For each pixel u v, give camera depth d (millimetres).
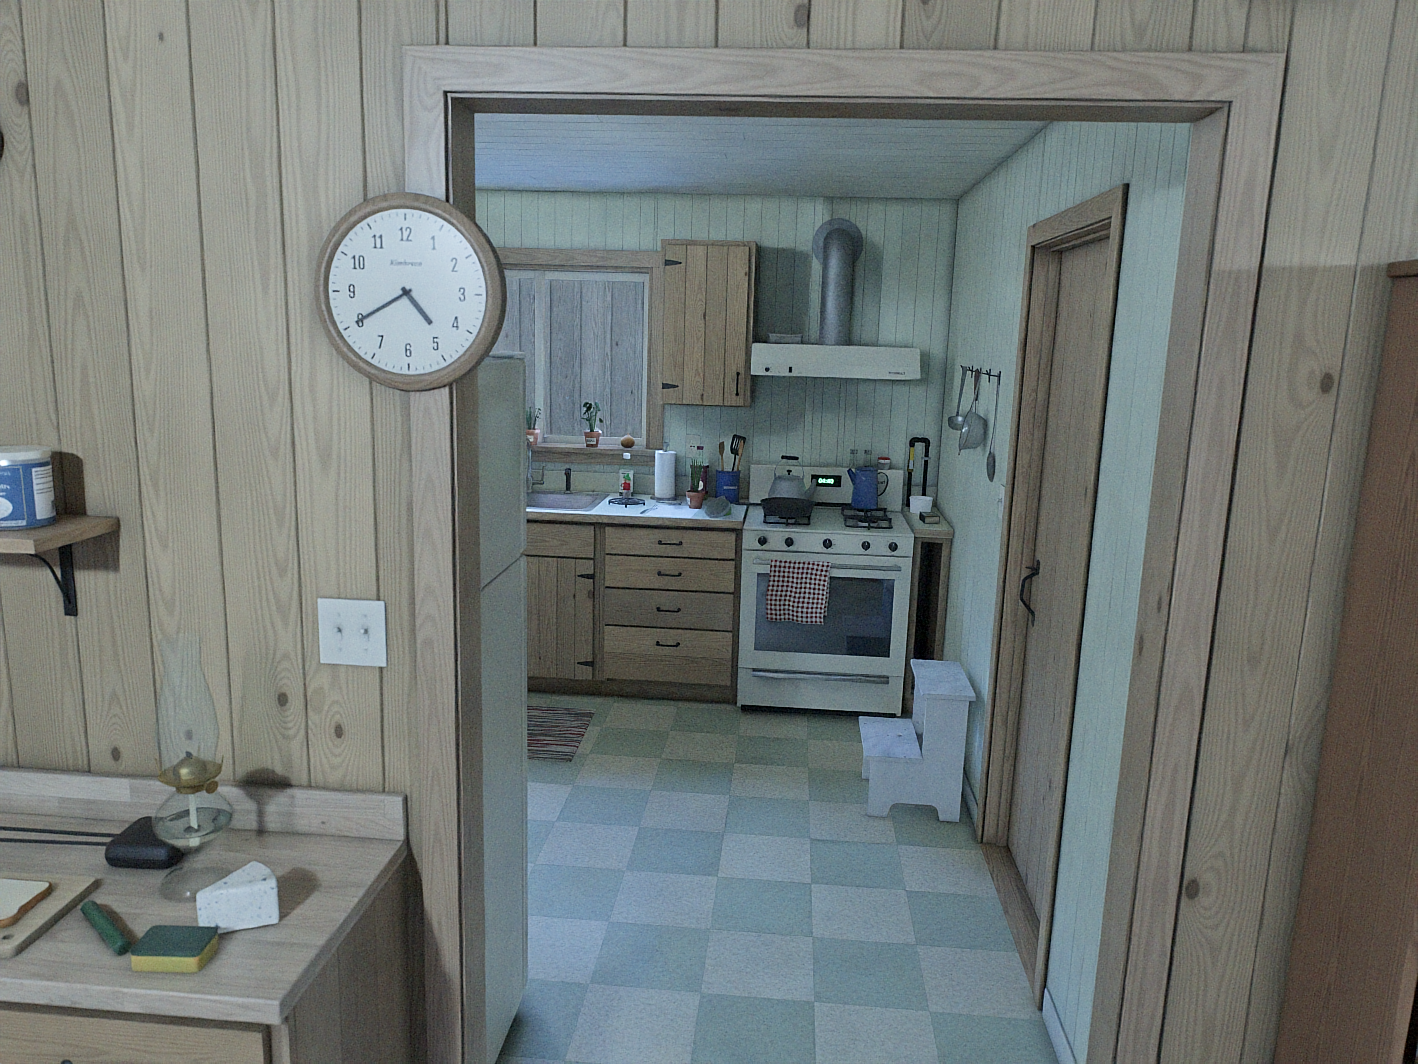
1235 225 1498
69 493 1748
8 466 1594
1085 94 1482
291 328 1662
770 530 4643
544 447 5299
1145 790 1685
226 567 1749
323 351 1664
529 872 3392
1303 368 1541
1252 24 1460
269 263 1645
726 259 4765
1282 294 1524
